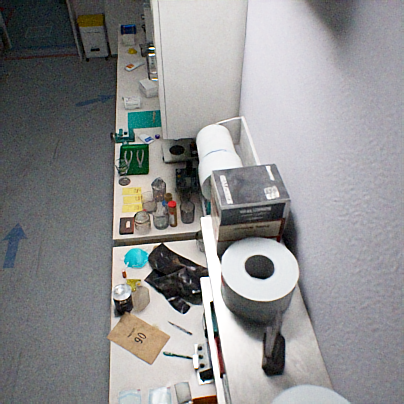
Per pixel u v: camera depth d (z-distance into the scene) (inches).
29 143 164.75
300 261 43.08
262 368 37.93
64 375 101.74
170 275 73.87
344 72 29.47
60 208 140.31
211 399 62.53
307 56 36.15
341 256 32.76
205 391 64.56
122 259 81.93
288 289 39.00
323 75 33.13
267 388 36.84
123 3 191.87
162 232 86.66
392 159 24.37
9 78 199.41
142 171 99.61
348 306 32.28
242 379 37.39
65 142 165.01
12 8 257.47
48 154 159.97
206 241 48.28
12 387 99.86
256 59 53.70
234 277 39.96
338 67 30.34
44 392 99.00
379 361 28.11
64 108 181.49
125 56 139.51
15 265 124.36
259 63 52.39
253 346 39.51
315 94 35.12
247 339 40.00
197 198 93.41
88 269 123.17
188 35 57.55
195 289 73.03
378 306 27.58
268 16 46.71
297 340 39.89
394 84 23.49
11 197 144.09
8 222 136.16
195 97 64.69
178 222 88.53
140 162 101.27
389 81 23.96
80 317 112.44
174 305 73.94
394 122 23.83
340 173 31.60
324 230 35.80
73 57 213.38
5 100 186.22
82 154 159.82
